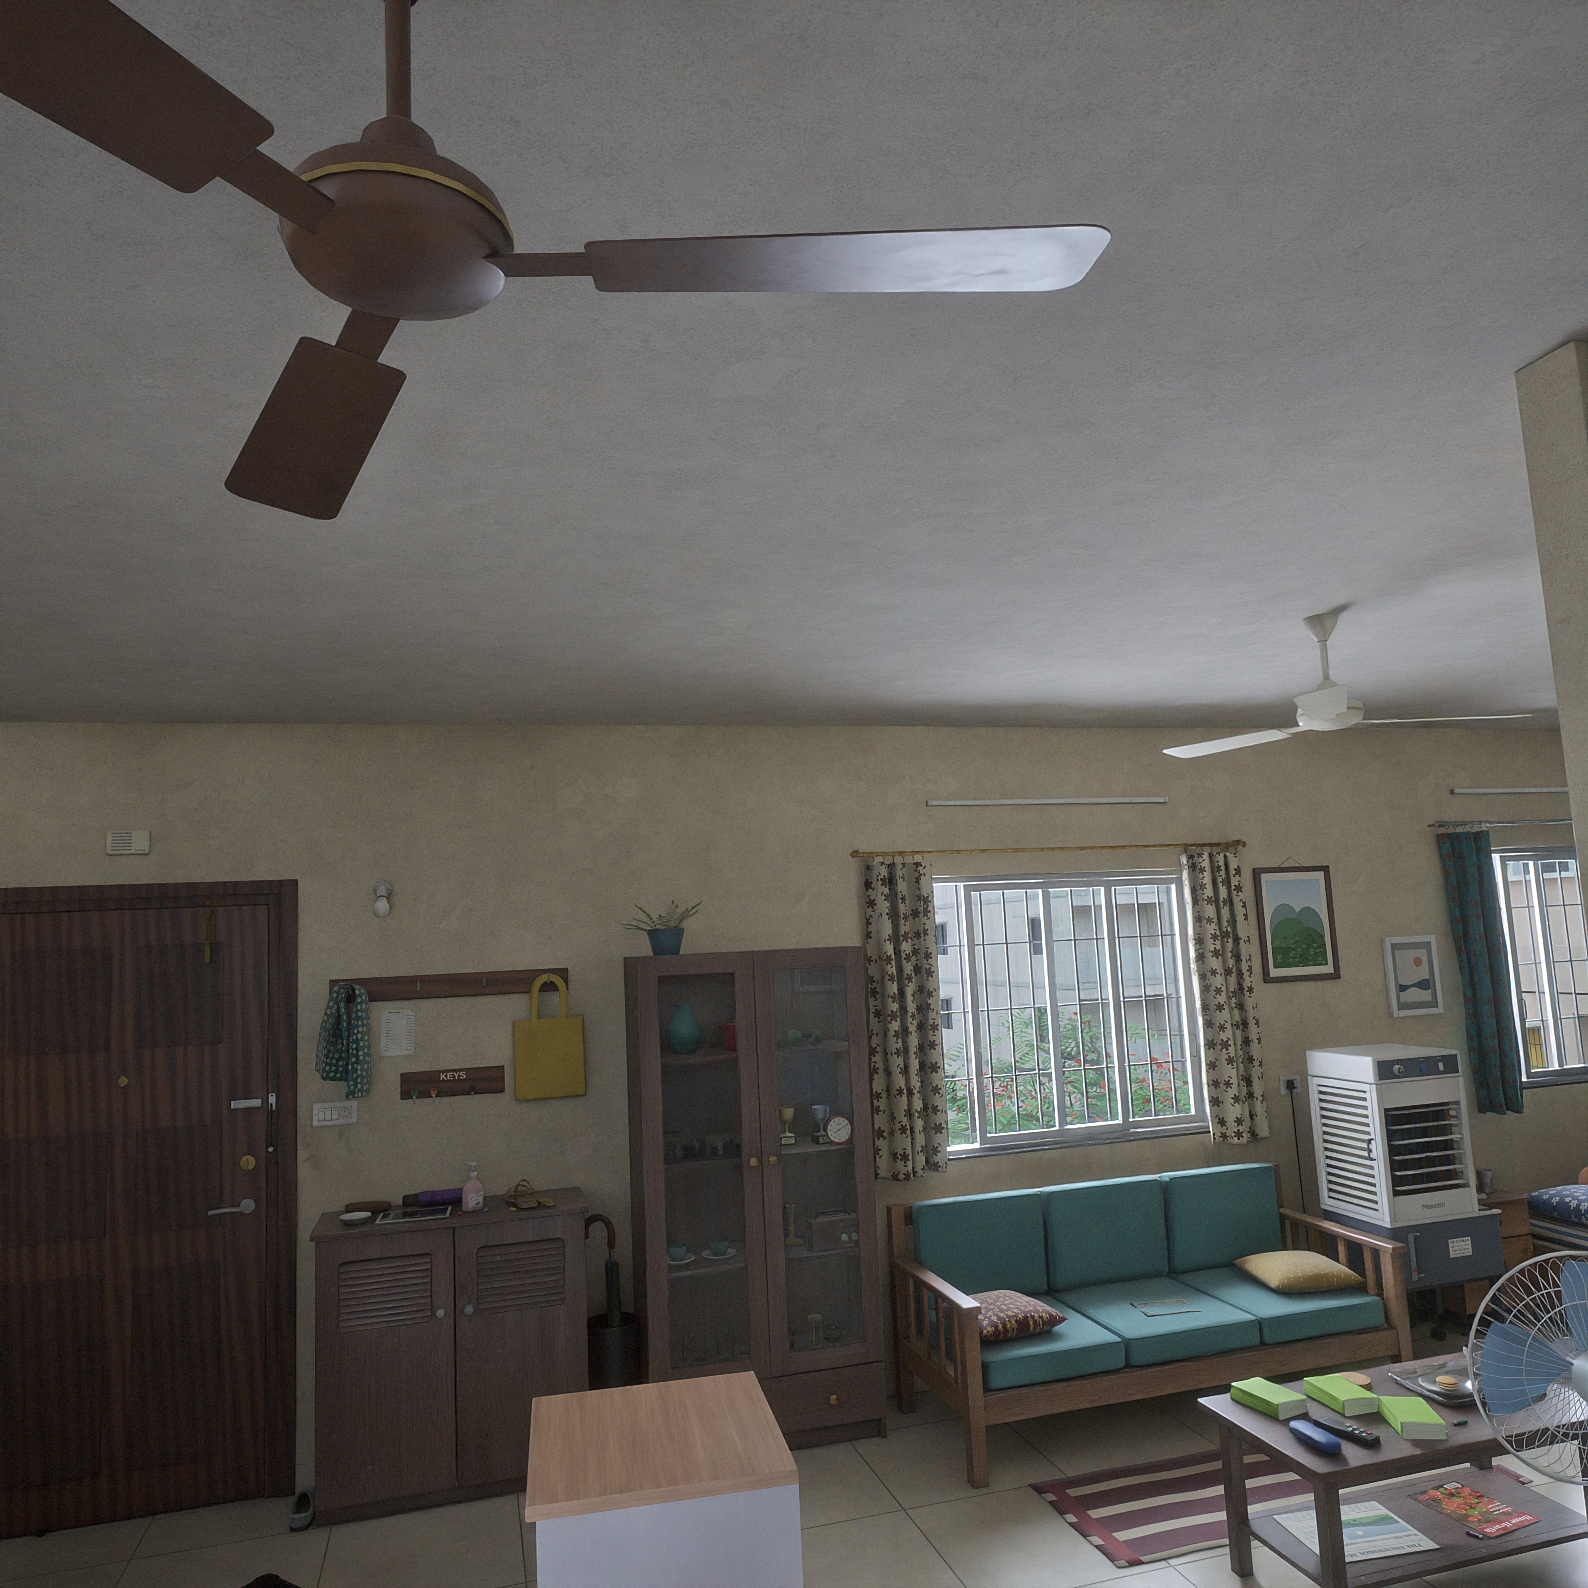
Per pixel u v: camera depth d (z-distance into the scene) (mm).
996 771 5225
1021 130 1342
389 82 1000
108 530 2422
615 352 1798
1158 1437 4237
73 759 4233
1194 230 1553
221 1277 4145
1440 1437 3093
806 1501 3881
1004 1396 3985
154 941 4227
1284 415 2139
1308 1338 4377
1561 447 1927
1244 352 1894
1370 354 1921
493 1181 4431
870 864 5006
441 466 2185
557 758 4705
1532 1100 5782
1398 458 2368
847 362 1864
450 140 1314
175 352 1737
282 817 4398
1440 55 1256
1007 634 3627
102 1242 4061
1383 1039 5593
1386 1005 5623
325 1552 3698
